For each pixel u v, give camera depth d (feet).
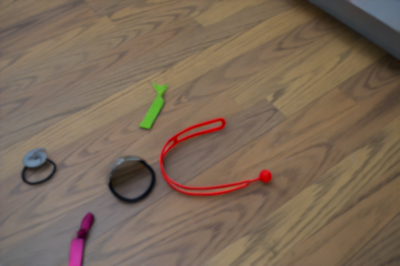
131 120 1.925
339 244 1.505
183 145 1.824
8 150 1.817
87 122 1.921
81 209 1.619
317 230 1.545
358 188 1.664
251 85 2.068
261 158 1.772
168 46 2.282
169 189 1.676
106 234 1.547
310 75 2.114
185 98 2.014
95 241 1.528
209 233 1.547
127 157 1.656
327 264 1.456
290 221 1.573
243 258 1.479
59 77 2.131
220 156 1.782
